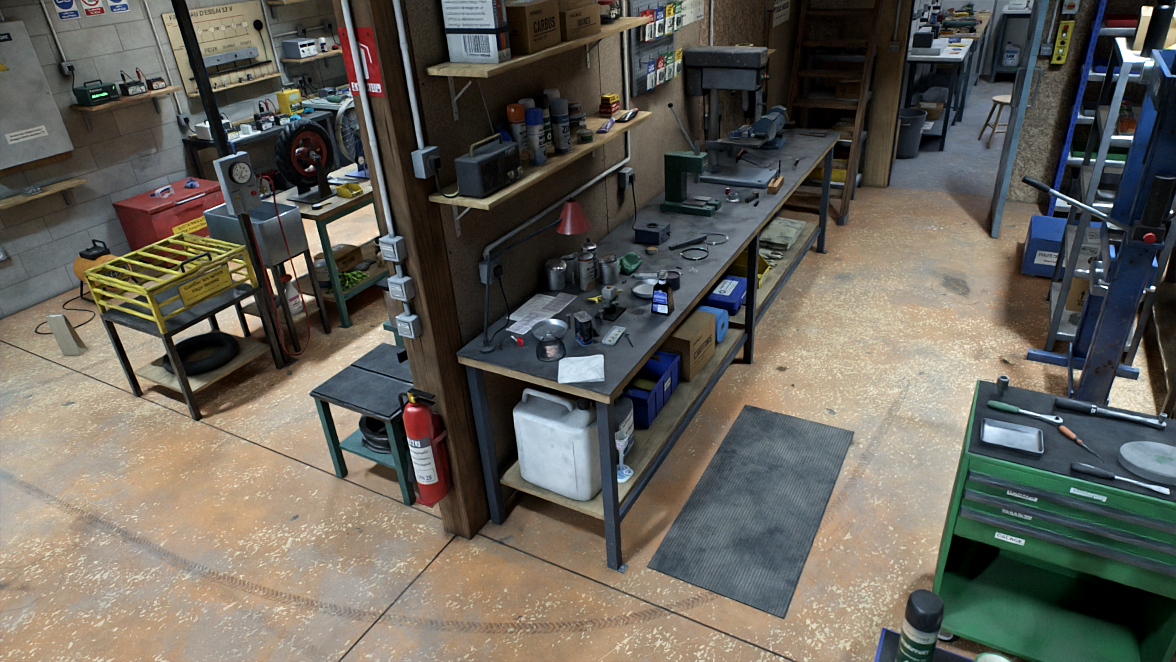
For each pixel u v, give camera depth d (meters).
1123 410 2.235
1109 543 2.025
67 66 5.337
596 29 2.781
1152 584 2.016
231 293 4.134
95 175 5.689
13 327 5.174
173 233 5.782
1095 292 3.331
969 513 2.175
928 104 7.913
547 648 2.618
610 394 2.458
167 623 2.824
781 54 5.729
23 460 3.798
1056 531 2.091
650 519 3.140
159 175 6.122
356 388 3.279
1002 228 5.563
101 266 3.955
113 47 5.634
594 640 2.634
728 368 4.125
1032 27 5.217
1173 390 3.151
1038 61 5.525
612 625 2.685
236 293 4.130
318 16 7.196
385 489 3.419
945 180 6.561
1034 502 2.080
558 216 3.233
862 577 2.801
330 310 5.085
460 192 2.421
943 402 3.724
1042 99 5.619
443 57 2.408
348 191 4.680
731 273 4.507
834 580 2.797
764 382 3.982
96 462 3.743
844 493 3.202
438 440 2.791
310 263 4.558
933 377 3.921
